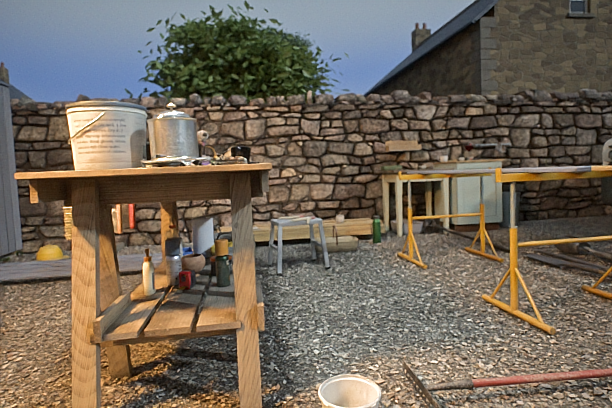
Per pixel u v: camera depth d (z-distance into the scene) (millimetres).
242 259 1303
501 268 2891
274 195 4786
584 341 1656
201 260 1858
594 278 2535
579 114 5411
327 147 4873
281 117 4817
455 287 2485
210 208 4687
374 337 1771
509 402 1249
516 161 5256
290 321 2021
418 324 1911
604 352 1554
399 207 4397
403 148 4811
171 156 1137
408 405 1263
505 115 5206
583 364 1470
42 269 3216
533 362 1500
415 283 2601
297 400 1308
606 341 1649
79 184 1259
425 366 1506
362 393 1166
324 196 4880
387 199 4810
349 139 4899
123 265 3250
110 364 1494
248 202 1328
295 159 4810
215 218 4727
